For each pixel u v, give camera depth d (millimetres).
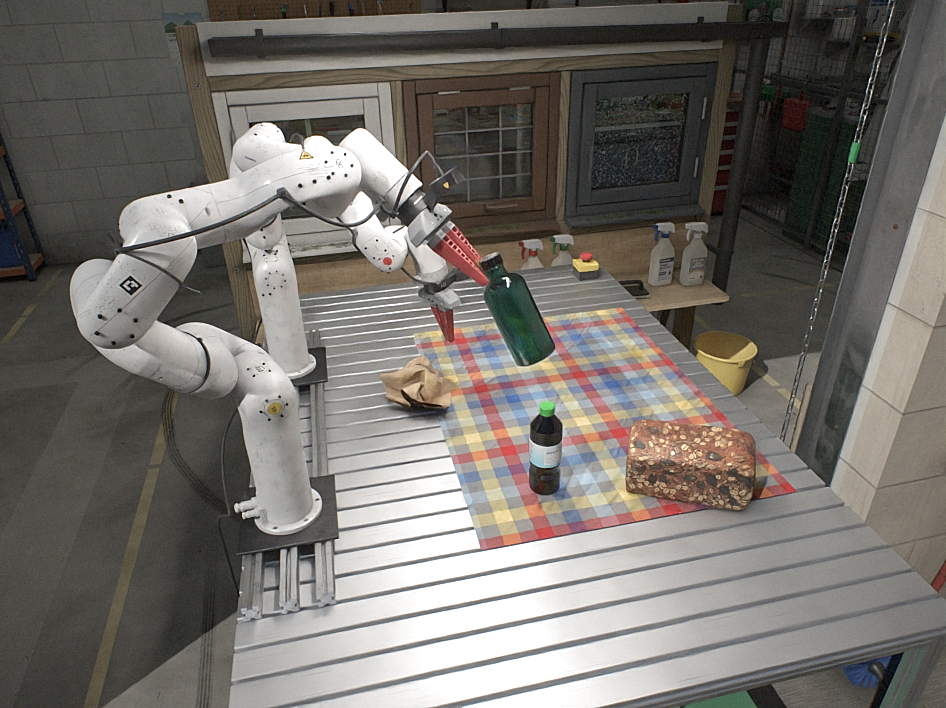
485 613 1112
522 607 1120
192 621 2190
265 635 1085
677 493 1314
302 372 1705
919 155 1419
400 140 2503
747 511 1303
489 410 1619
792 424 3041
